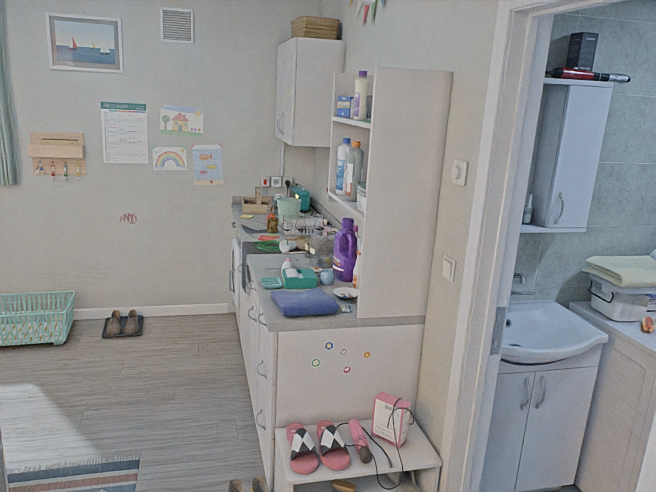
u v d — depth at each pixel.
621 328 2.309
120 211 3.961
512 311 2.445
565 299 2.626
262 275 2.552
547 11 1.487
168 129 3.882
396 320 2.160
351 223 2.502
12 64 3.541
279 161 4.140
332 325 2.097
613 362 2.328
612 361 2.333
